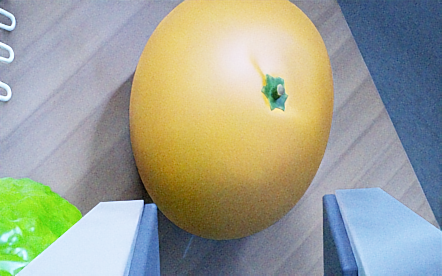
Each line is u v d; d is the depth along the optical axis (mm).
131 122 285
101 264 148
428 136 535
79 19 299
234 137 266
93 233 162
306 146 274
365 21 529
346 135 337
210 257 316
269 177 271
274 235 325
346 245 155
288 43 270
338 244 155
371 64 541
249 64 266
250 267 322
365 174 340
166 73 272
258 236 323
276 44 270
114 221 168
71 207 256
